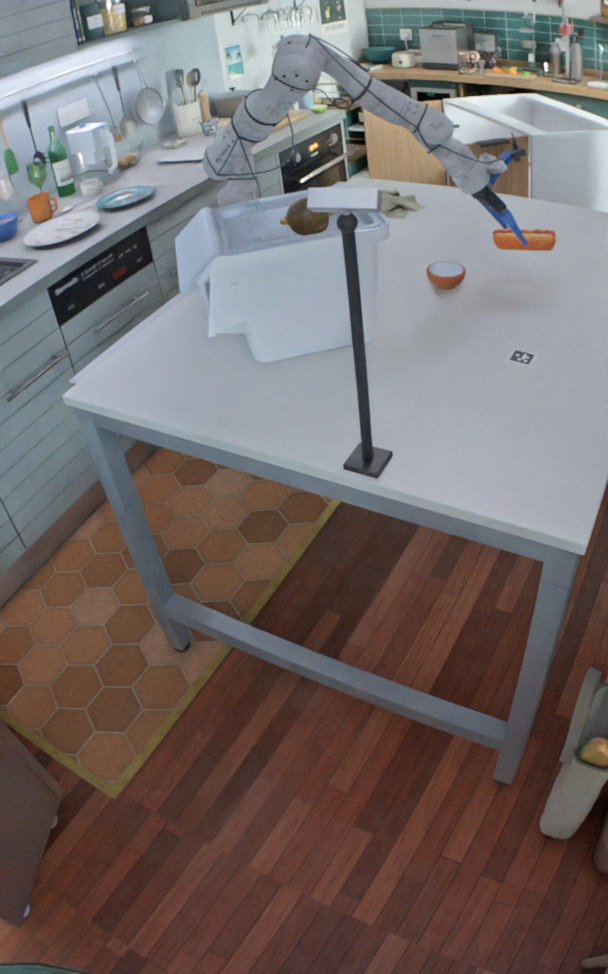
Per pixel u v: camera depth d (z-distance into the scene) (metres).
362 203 0.825
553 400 1.194
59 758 1.729
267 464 1.212
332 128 2.998
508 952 1.216
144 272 2.266
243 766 1.677
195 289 1.686
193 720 1.795
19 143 2.330
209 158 1.503
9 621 2.117
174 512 2.412
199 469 2.567
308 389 1.301
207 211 1.370
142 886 1.441
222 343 1.467
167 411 1.306
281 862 1.468
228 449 1.225
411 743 1.670
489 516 1.009
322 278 1.276
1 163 2.294
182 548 2.279
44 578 2.245
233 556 2.227
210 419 1.269
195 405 1.308
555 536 0.964
